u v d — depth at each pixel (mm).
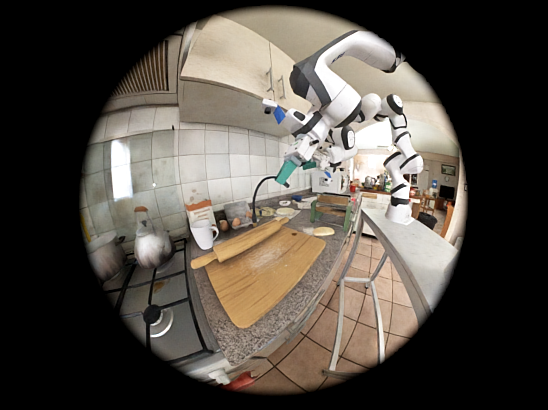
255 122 547
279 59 317
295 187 1099
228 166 599
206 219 409
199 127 429
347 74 599
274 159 847
